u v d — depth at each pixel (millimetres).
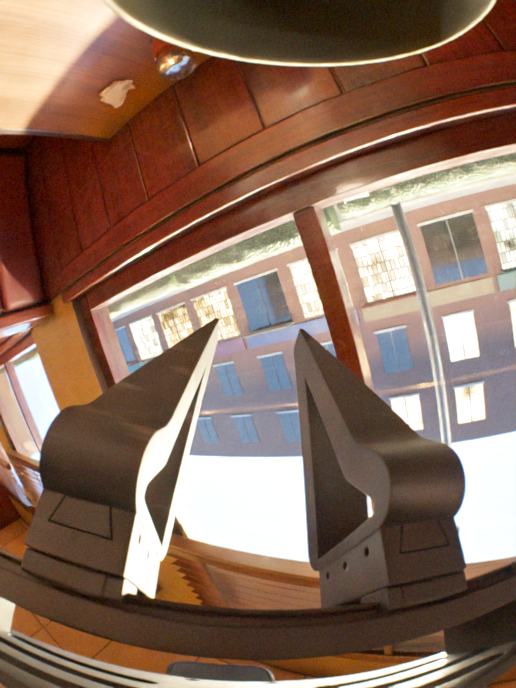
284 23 175
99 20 264
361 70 352
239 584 757
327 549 79
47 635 1258
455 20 130
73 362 921
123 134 589
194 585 918
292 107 420
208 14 147
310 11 176
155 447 57
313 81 391
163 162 559
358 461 65
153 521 78
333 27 180
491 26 220
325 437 97
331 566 68
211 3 148
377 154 414
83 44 299
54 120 450
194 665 91
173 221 574
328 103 388
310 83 394
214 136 495
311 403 102
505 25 205
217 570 788
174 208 566
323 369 94
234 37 160
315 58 186
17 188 790
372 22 172
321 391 91
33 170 807
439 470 54
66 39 270
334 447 78
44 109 404
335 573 65
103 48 328
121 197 634
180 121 517
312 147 422
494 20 211
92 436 50
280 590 703
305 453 99
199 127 503
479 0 95
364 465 62
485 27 226
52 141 725
